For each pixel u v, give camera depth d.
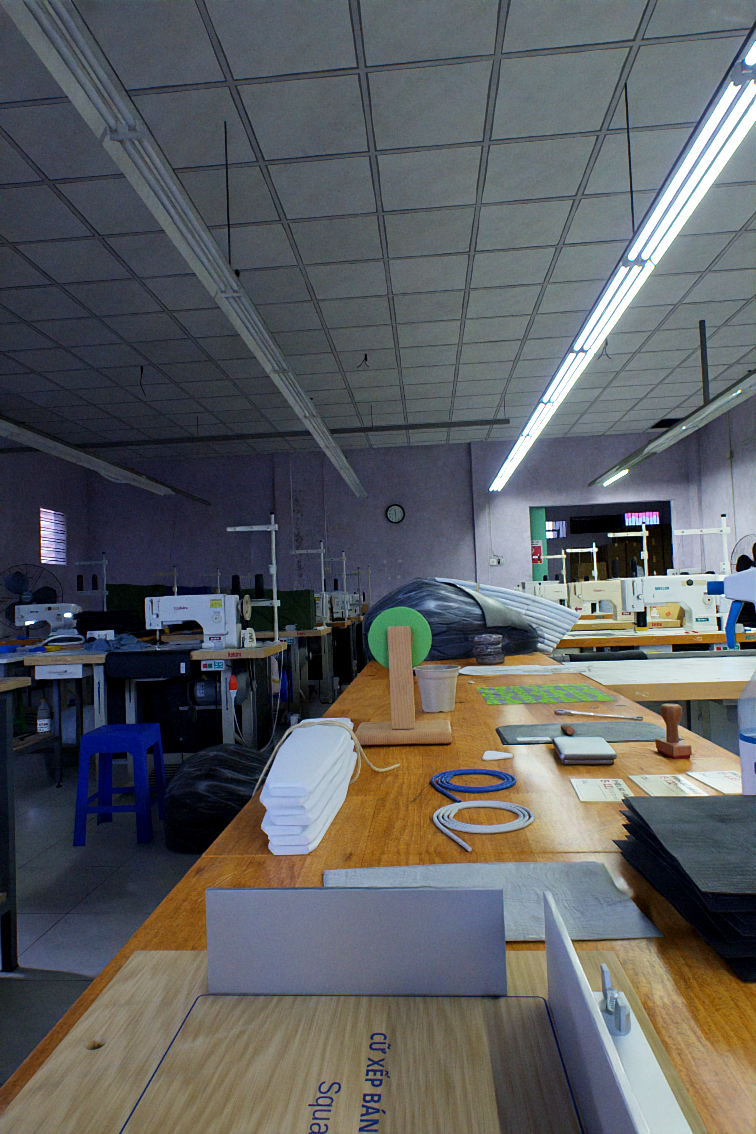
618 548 16.367
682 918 0.489
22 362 6.739
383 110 3.441
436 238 4.699
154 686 4.055
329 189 4.087
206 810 2.803
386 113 3.463
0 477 9.238
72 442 10.066
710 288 5.669
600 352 7.107
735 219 4.606
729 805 0.580
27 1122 0.291
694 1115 0.280
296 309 5.759
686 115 3.565
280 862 0.623
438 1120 0.283
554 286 5.516
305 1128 0.282
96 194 4.046
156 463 11.517
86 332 6.067
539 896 0.527
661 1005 0.388
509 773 0.896
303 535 11.278
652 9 2.896
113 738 2.994
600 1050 0.245
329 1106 0.293
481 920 0.371
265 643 3.832
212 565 11.381
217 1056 0.329
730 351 7.234
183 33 2.929
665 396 8.862
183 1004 0.372
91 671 3.584
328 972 0.377
